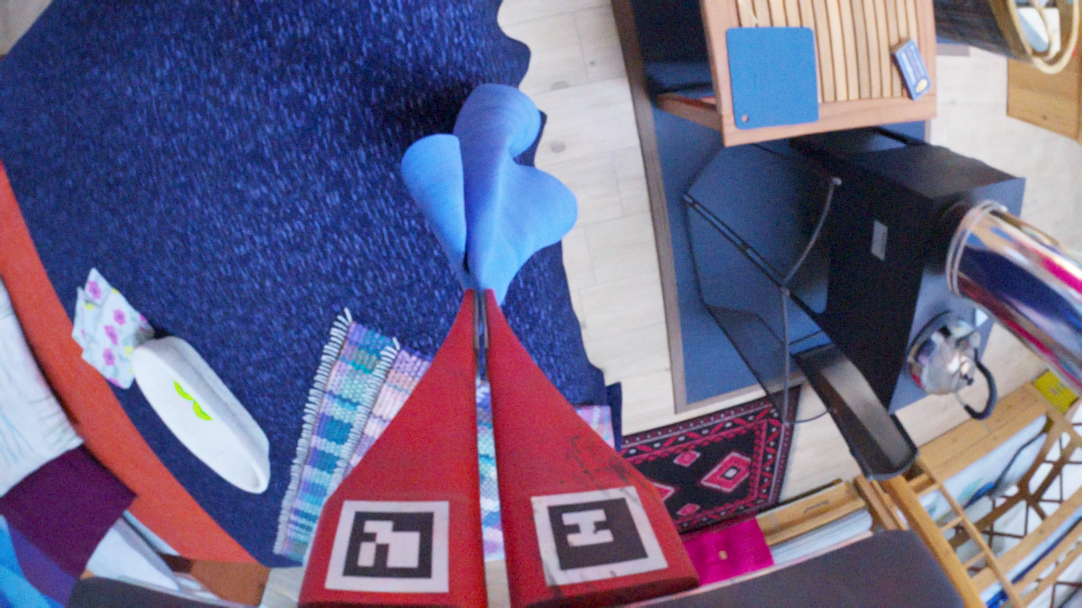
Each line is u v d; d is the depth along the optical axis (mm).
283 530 860
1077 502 1199
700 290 1372
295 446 729
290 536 869
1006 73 1041
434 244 572
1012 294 484
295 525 845
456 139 213
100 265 513
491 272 188
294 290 581
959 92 1090
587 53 1022
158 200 486
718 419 1669
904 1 588
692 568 61
